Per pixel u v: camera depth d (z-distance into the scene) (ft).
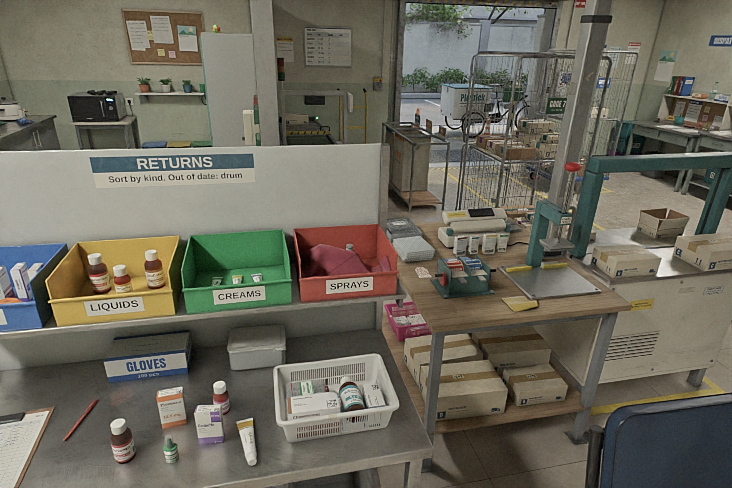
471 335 9.055
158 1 18.218
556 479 6.985
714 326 8.320
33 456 3.757
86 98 17.749
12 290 4.101
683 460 3.784
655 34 23.428
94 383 4.535
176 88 19.568
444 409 6.943
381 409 3.911
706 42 20.925
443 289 6.752
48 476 3.594
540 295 6.626
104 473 3.627
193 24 18.735
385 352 5.085
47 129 16.764
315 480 5.773
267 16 9.967
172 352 4.578
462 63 51.403
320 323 5.296
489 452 7.400
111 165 4.136
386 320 9.456
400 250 7.741
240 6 18.897
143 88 18.800
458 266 6.700
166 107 19.772
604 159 7.406
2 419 4.045
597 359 6.993
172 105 19.792
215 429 3.847
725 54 20.132
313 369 4.797
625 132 23.826
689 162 7.766
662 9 22.983
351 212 4.833
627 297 7.558
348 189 4.724
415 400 7.398
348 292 4.262
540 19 32.614
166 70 19.221
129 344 4.678
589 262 7.902
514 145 12.667
